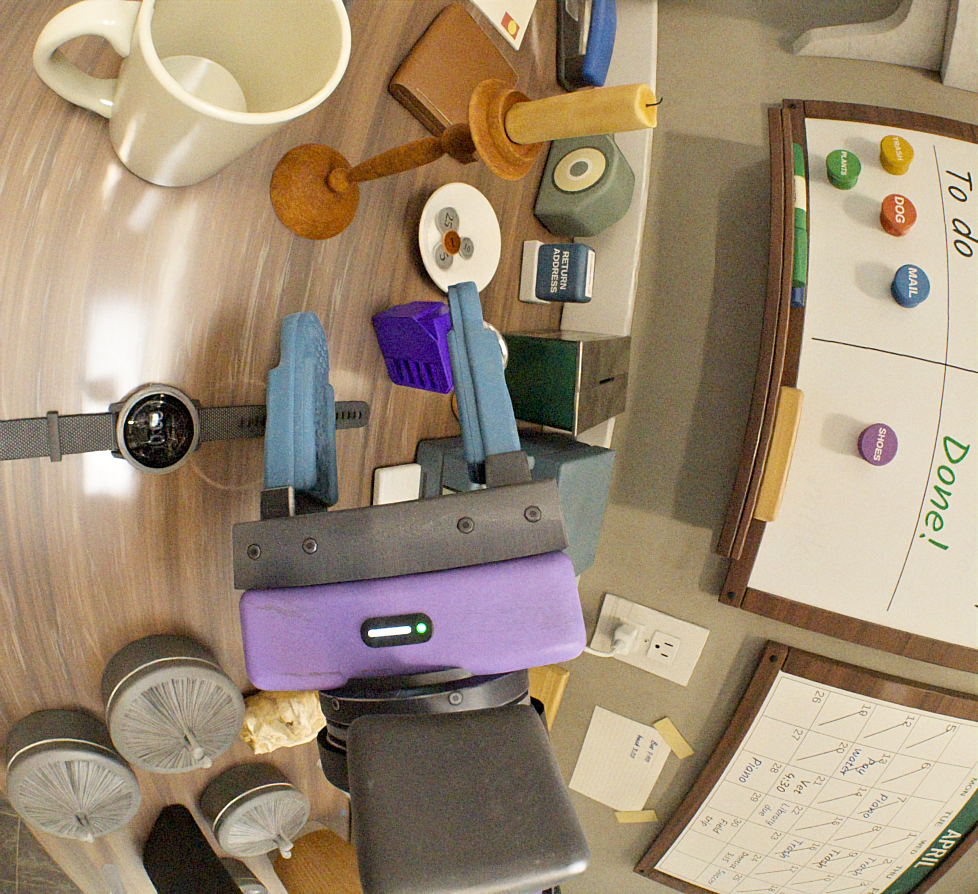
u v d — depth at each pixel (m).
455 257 0.305
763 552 0.332
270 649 0.101
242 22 0.114
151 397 0.166
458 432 0.363
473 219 0.306
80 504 0.151
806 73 0.278
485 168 0.317
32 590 0.130
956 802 0.158
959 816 0.148
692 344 0.384
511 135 0.131
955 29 0.112
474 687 0.097
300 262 0.223
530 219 0.377
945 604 0.222
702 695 0.365
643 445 0.415
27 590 0.127
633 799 0.394
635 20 0.371
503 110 0.128
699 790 0.337
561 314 0.452
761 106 0.316
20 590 0.124
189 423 0.184
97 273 0.139
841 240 0.282
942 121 0.189
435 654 0.102
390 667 0.100
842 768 0.254
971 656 0.193
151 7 0.061
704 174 0.364
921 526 0.245
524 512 0.115
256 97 0.155
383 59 0.217
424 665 0.101
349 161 0.227
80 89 0.086
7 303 0.107
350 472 0.284
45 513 0.136
